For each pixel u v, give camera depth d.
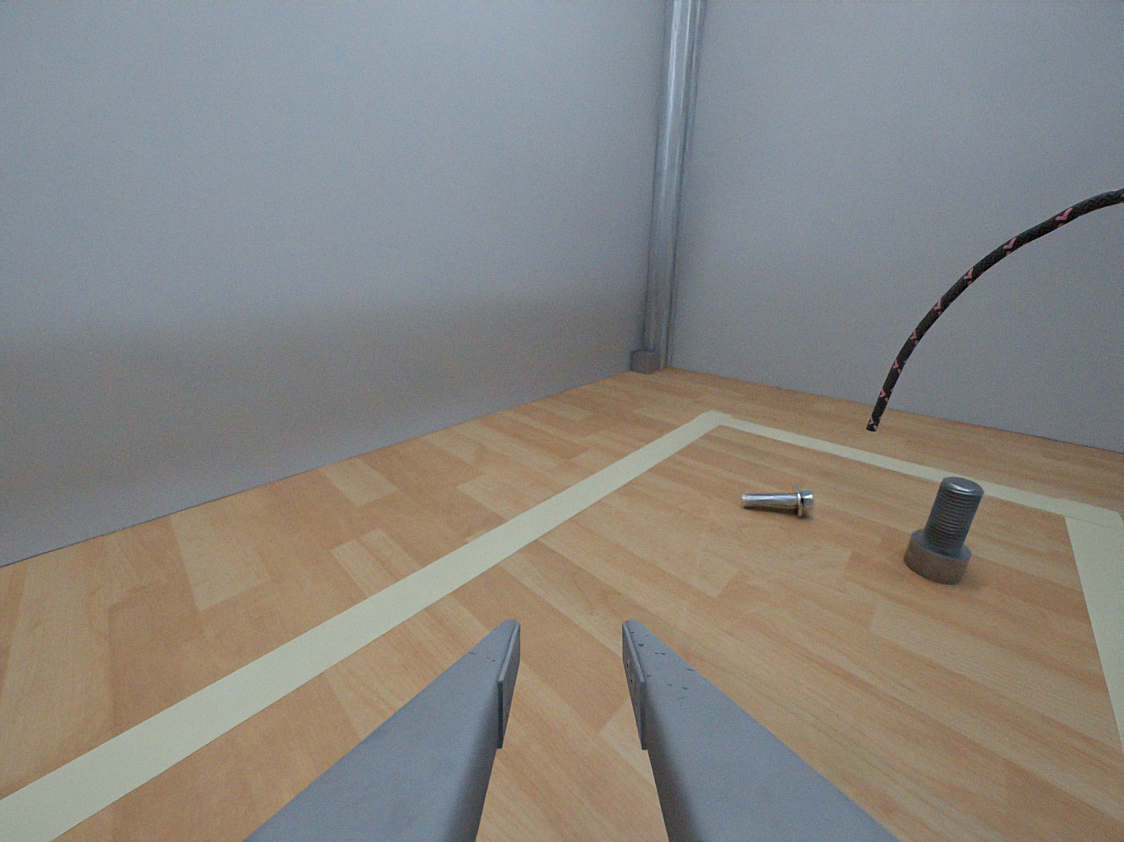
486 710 0.087
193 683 0.207
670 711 0.085
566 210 0.570
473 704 0.088
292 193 0.349
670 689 0.093
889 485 0.387
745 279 0.670
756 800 0.063
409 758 0.072
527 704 0.197
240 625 0.239
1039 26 0.420
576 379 0.670
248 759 0.175
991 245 0.479
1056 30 0.414
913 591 0.264
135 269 0.295
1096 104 0.408
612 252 0.660
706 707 0.086
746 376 0.707
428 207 0.434
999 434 0.498
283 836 0.057
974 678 0.210
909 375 0.558
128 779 0.169
